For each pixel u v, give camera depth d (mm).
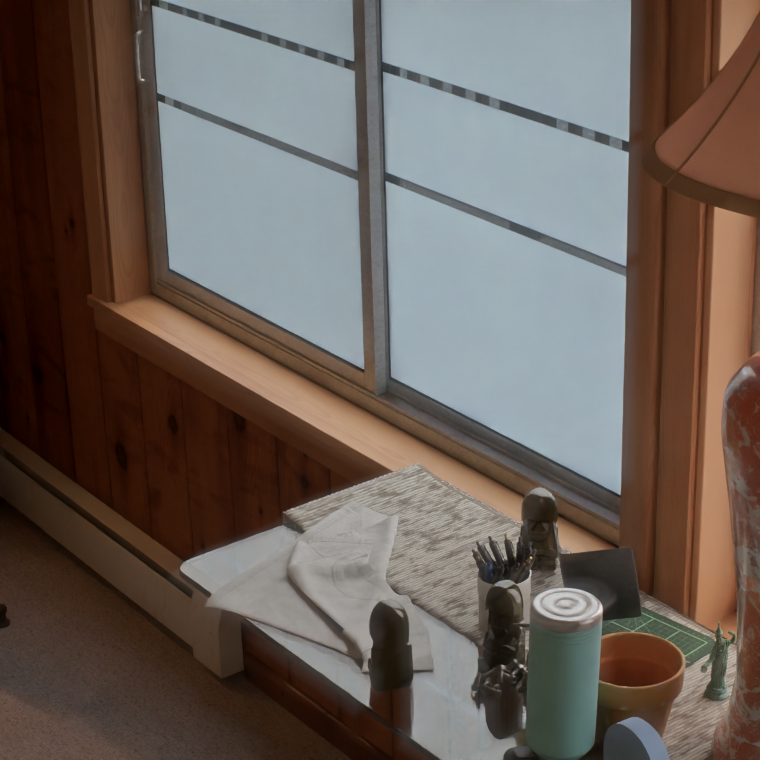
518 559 2912
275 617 2975
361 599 3001
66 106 4224
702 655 2839
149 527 4446
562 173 3182
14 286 4698
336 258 3721
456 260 3478
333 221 3695
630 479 3002
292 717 4089
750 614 2471
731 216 2744
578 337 3262
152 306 4258
